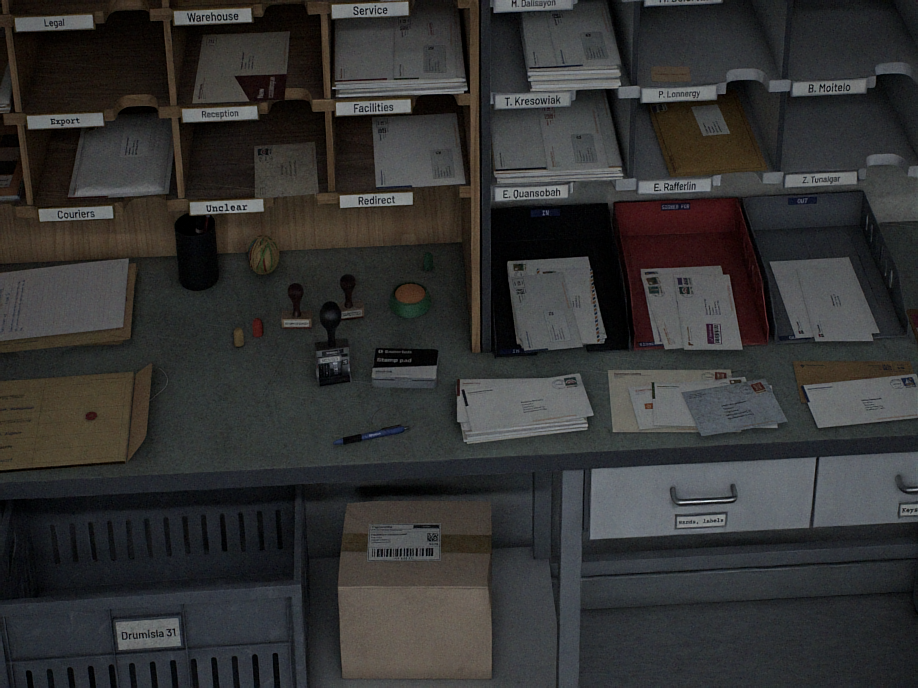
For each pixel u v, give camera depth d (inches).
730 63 124.41
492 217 140.37
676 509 125.31
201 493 146.97
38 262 140.22
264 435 123.54
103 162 126.68
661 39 127.26
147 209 138.79
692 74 123.26
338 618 147.36
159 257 140.56
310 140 129.68
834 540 157.74
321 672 142.76
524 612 147.63
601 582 157.63
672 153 126.99
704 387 126.56
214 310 134.98
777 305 134.29
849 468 124.66
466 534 142.57
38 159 125.56
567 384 125.37
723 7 130.98
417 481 152.42
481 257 128.04
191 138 129.25
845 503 125.94
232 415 125.27
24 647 133.73
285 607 134.00
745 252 138.04
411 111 121.73
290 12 131.18
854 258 138.99
